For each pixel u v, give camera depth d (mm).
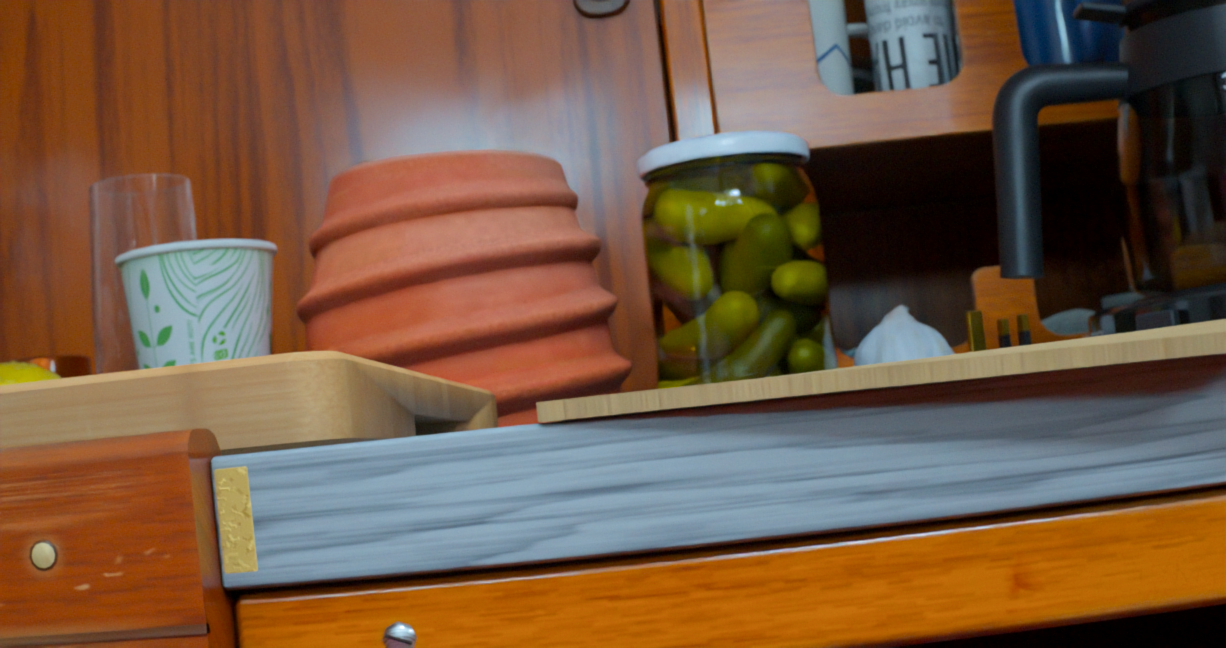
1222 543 313
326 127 957
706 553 323
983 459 315
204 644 313
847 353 1082
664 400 315
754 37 932
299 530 325
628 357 934
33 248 968
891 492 316
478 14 954
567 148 944
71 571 316
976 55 921
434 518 323
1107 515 315
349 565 324
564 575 323
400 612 325
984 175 1095
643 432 320
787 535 318
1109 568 314
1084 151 1029
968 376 301
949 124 920
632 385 933
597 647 322
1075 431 314
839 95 926
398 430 420
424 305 727
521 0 952
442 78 953
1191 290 668
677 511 319
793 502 317
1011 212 708
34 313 965
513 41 951
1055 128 932
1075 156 1047
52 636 315
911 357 778
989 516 320
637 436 320
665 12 937
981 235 1214
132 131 967
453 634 324
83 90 971
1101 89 709
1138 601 313
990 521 319
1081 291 1206
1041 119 916
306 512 325
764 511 318
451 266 726
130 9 972
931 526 320
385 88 955
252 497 326
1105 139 988
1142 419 313
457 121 951
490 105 950
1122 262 1204
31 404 356
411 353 720
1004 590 316
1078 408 314
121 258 747
